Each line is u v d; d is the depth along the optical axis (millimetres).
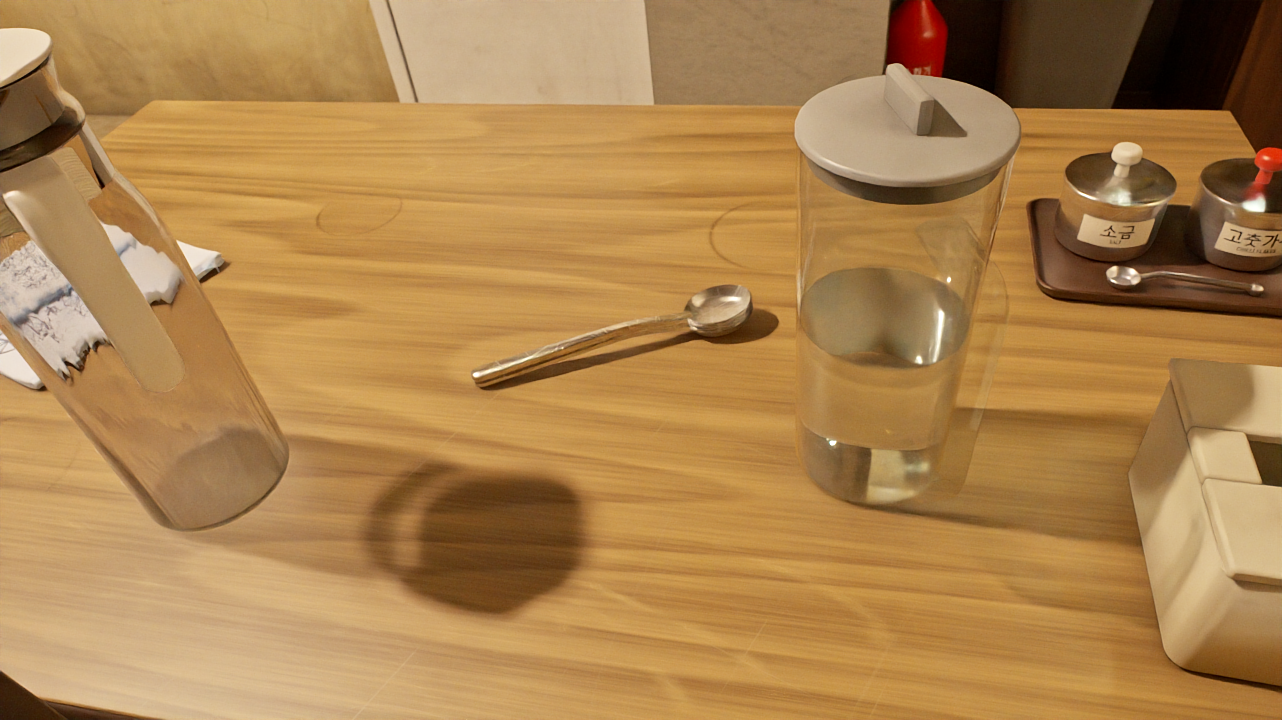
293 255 761
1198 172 731
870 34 1053
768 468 532
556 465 549
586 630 460
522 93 1725
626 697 430
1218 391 427
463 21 1644
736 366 603
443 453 566
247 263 758
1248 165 623
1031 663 425
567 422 577
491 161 857
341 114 971
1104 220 619
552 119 914
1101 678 416
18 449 606
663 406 580
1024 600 450
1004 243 681
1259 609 370
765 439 550
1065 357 580
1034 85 1882
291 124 963
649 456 548
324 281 727
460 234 762
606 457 550
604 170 823
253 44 2510
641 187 794
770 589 469
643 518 512
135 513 551
